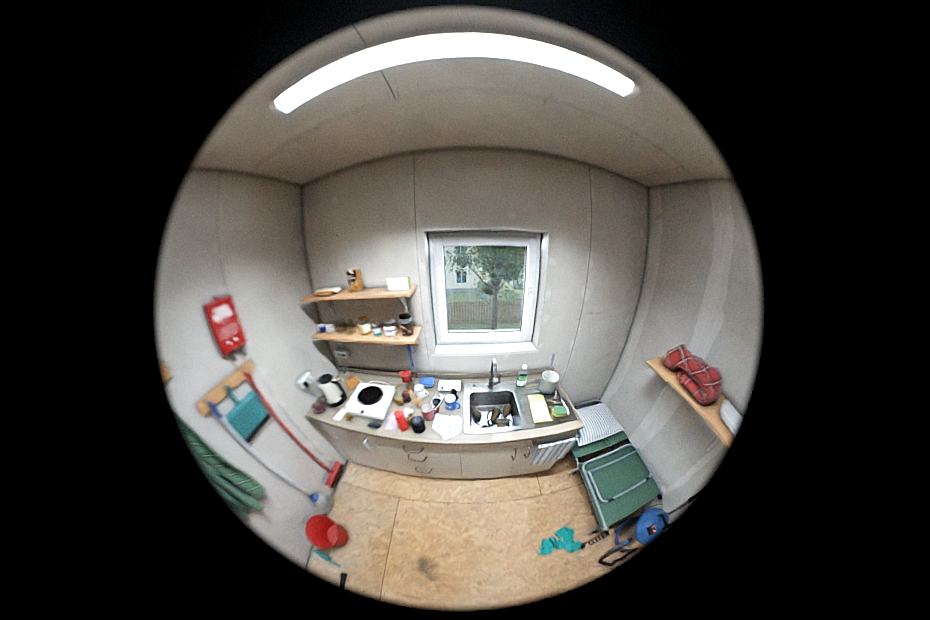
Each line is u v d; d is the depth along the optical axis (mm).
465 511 880
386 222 1008
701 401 301
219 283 399
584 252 1031
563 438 877
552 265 1077
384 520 740
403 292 957
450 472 1061
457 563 439
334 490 886
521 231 1124
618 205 883
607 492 594
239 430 351
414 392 1234
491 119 547
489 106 454
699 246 470
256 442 446
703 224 392
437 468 1034
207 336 320
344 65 131
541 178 881
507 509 863
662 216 733
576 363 1354
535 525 678
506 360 1339
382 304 1201
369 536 569
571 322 1216
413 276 1129
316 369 1154
